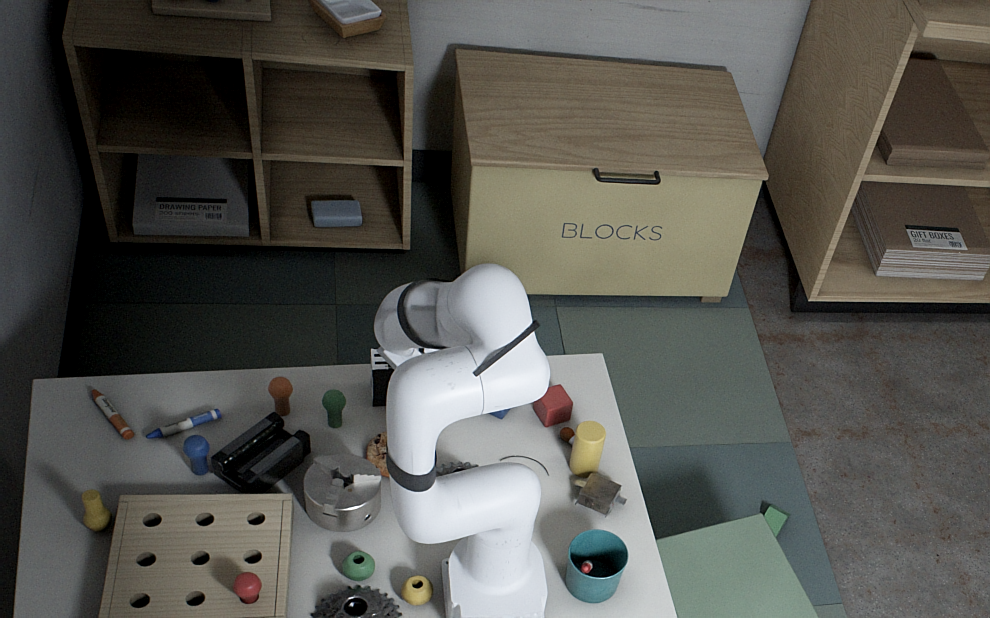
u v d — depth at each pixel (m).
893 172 2.582
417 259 2.689
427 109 2.704
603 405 1.907
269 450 1.661
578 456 1.767
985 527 2.640
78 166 2.374
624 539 1.752
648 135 2.529
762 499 2.514
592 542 1.678
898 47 2.315
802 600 2.036
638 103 2.593
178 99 2.378
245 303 2.476
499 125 2.416
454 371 1.253
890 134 2.592
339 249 2.632
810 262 2.792
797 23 2.772
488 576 1.530
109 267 2.440
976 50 2.958
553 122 2.470
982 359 3.003
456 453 1.769
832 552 2.479
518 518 1.441
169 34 2.140
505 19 2.574
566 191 2.461
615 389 2.600
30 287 1.972
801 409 2.720
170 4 2.166
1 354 1.791
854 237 2.990
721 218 2.634
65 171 2.259
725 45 2.770
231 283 2.500
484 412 1.295
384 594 1.588
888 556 2.513
